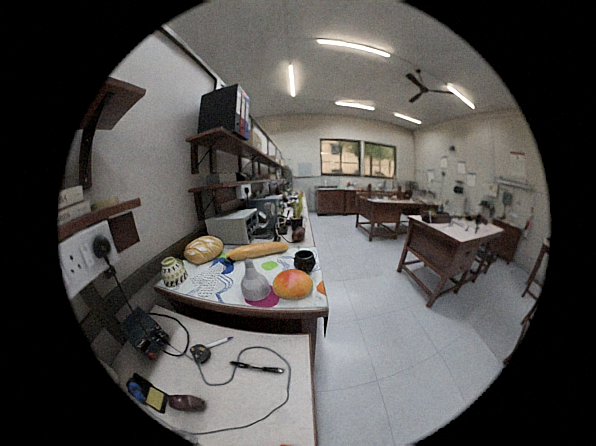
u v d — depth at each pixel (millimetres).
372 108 3048
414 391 303
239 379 182
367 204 2747
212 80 566
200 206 737
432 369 392
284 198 2017
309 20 503
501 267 869
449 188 2940
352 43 878
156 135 336
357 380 534
